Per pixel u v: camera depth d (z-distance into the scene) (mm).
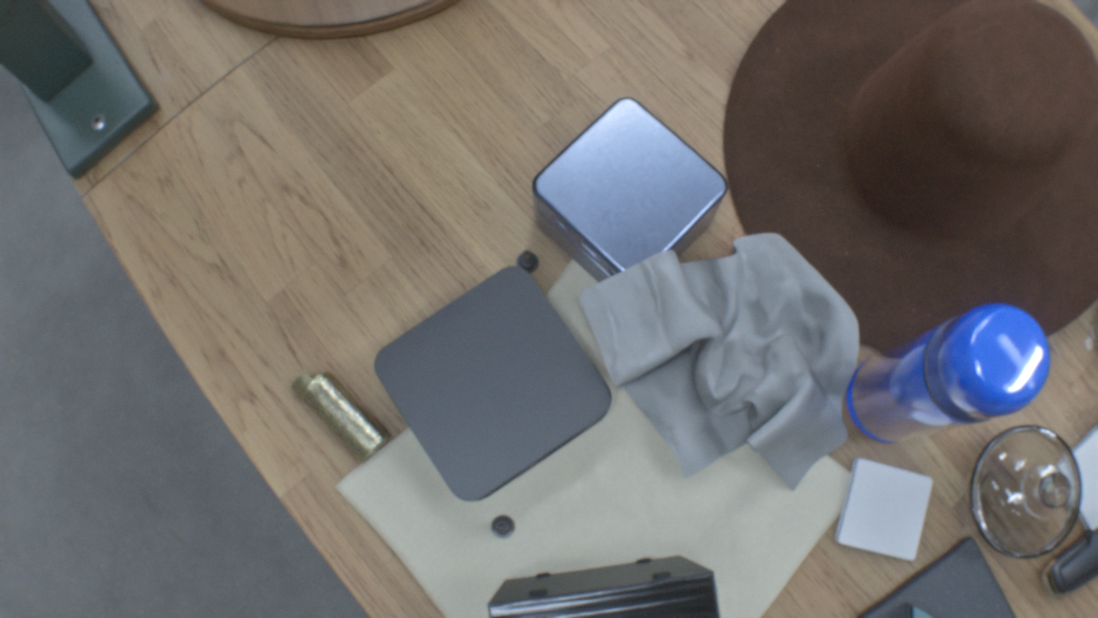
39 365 1434
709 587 443
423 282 635
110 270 1477
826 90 663
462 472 556
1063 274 621
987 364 416
